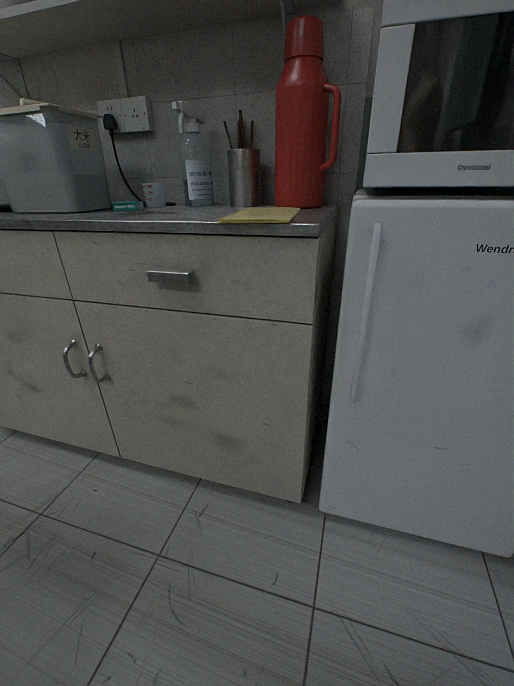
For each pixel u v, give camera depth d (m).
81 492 0.992
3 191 0.897
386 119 0.473
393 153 0.490
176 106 0.788
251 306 0.648
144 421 0.915
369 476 0.765
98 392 0.917
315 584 0.755
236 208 0.843
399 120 0.469
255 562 0.802
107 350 0.828
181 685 0.604
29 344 0.912
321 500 0.854
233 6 0.724
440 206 0.483
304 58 0.669
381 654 0.639
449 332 0.561
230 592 0.744
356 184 0.881
